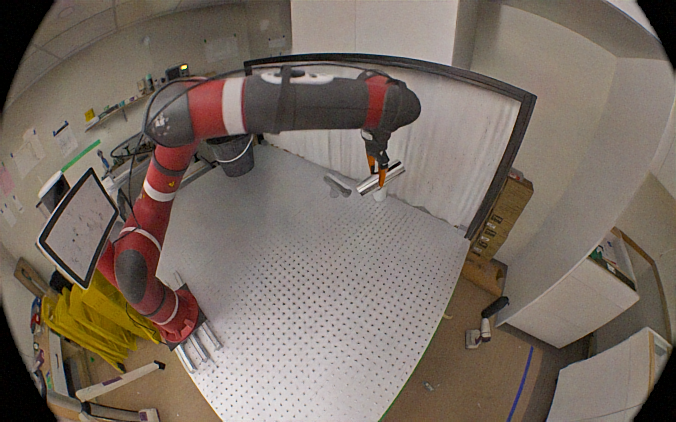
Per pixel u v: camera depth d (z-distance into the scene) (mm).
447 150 758
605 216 428
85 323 473
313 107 269
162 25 999
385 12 579
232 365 479
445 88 620
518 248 1346
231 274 727
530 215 1159
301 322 611
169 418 567
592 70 412
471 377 894
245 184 1152
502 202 1135
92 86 717
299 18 787
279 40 1647
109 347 636
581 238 582
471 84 548
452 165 764
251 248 823
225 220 939
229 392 411
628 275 388
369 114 308
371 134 480
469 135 657
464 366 960
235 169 1166
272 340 558
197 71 1619
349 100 281
